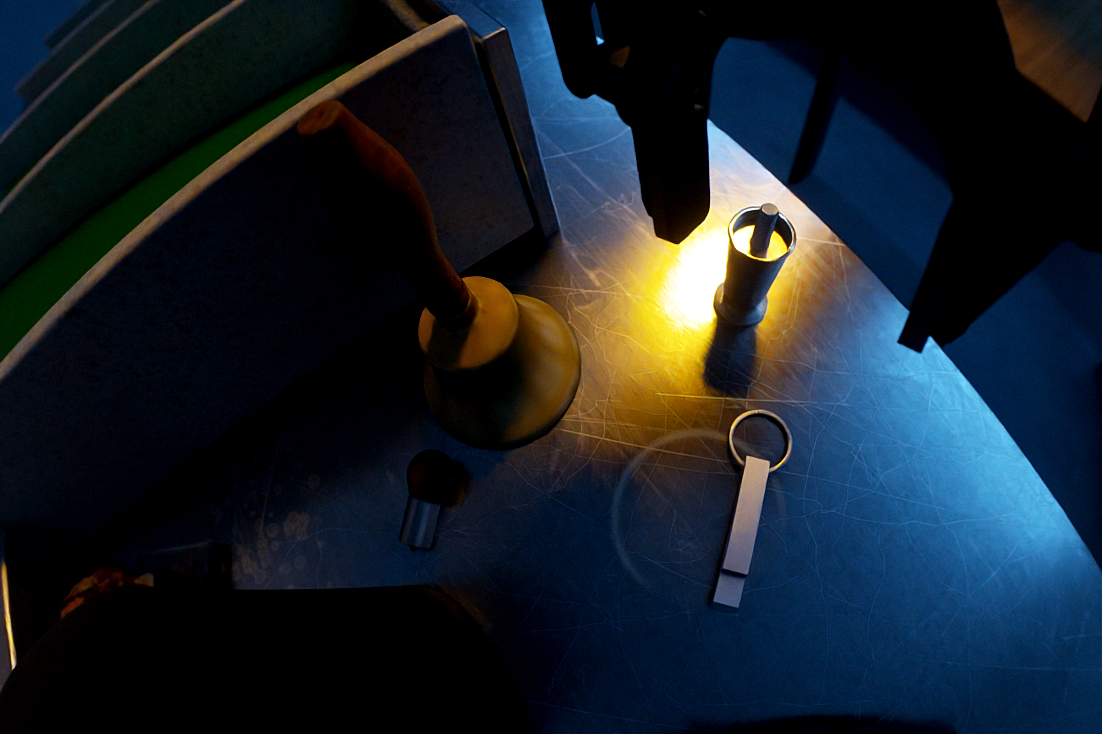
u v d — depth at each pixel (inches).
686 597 7.60
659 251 10.09
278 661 3.48
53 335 5.55
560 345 9.13
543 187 9.34
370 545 8.83
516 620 7.92
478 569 8.35
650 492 8.35
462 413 8.78
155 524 9.84
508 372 7.98
